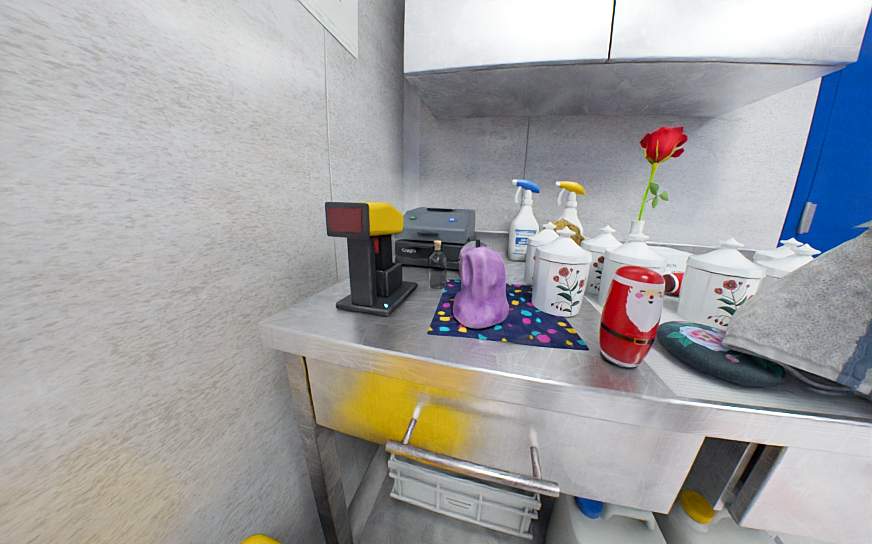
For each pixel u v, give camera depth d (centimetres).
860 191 60.0
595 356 25.7
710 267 31.4
